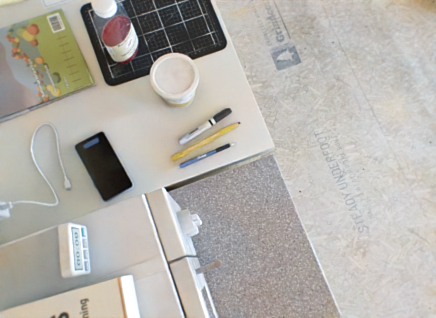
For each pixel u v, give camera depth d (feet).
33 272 2.074
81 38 3.329
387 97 6.387
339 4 6.740
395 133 6.260
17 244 2.104
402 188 6.075
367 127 6.282
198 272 2.260
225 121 3.175
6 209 2.749
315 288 2.903
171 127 3.165
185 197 3.044
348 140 6.237
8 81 3.211
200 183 3.067
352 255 5.863
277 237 2.979
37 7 3.386
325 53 6.554
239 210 3.022
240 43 6.596
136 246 2.099
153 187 3.061
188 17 3.361
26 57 3.255
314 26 6.658
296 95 6.399
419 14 6.691
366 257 5.858
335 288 5.765
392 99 6.380
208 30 3.336
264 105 6.363
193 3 3.389
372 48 6.569
